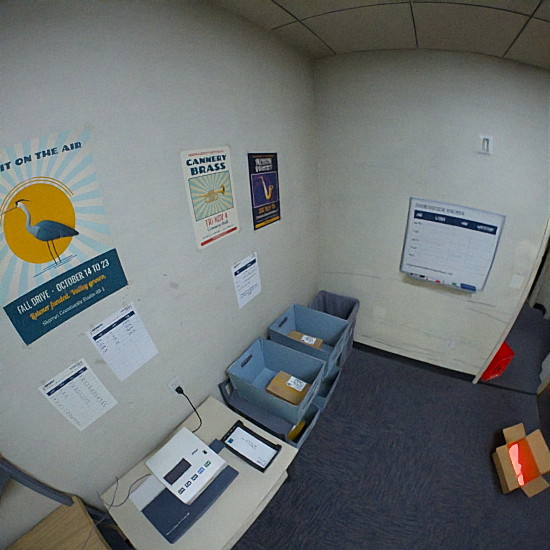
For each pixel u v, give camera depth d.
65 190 0.463
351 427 1.608
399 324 1.984
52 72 0.283
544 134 0.687
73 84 0.356
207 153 0.881
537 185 0.869
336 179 1.747
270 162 1.256
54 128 0.370
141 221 0.719
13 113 0.245
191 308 1.011
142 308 0.790
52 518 0.298
